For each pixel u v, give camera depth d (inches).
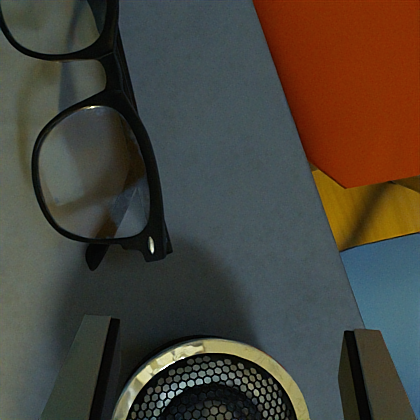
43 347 14.01
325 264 14.59
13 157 13.86
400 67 25.98
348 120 25.74
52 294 14.00
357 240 44.77
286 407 13.07
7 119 13.83
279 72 26.13
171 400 12.62
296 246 14.51
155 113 14.14
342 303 14.65
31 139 13.89
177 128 14.19
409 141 25.76
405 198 45.05
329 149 25.66
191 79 14.20
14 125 13.85
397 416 6.18
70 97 13.95
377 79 25.84
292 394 13.11
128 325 14.18
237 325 14.42
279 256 14.48
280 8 25.76
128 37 14.04
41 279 13.97
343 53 25.83
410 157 25.71
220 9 14.23
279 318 14.51
